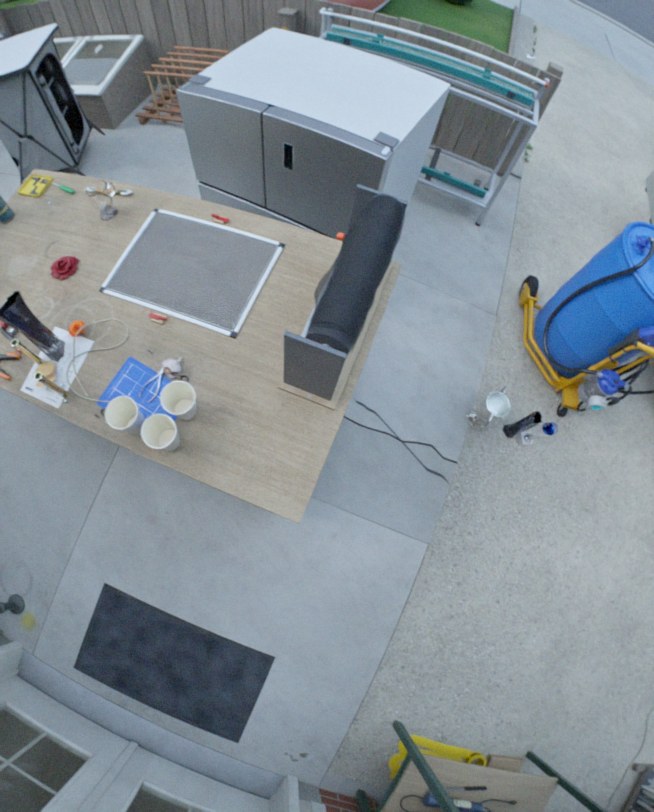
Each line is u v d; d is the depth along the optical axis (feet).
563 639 5.827
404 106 4.161
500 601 6.016
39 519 6.325
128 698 5.691
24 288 4.133
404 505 6.383
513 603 6.002
